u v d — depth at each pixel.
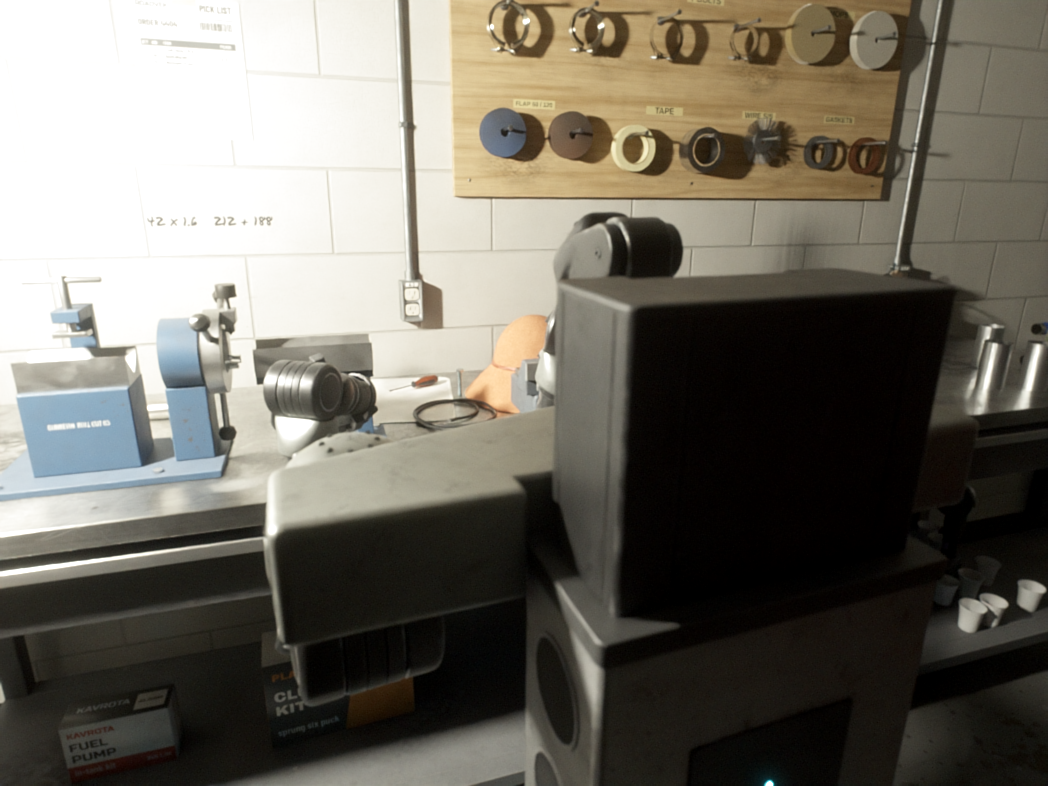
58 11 1.342
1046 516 2.835
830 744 0.430
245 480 1.126
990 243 2.299
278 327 1.646
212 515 1.030
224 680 1.667
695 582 0.371
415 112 1.605
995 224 2.281
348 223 1.628
